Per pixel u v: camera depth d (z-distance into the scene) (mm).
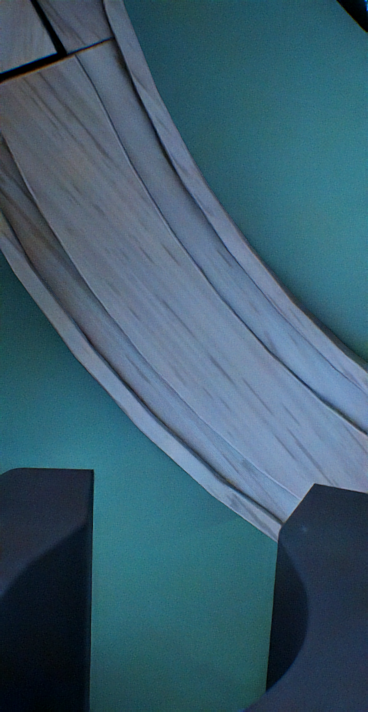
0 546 183
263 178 291
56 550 185
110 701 330
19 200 278
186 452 297
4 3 263
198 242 285
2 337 297
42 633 186
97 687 328
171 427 298
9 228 277
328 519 200
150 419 294
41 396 302
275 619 195
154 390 295
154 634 325
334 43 284
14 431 304
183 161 276
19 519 193
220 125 287
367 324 305
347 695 154
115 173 275
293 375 294
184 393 292
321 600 172
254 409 295
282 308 289
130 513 314
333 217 296
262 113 287
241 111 286
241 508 303
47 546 183
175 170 280
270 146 289
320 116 288
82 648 201
